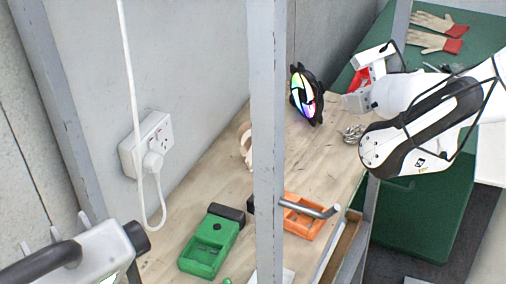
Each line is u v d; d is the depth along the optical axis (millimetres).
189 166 1217
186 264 993
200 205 1142
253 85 555
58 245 295
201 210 1131
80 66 800
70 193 904
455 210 1784
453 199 1760
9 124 745
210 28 1125
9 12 690
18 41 716
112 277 355
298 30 1695
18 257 833
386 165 892
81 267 333
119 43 867
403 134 860
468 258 2082
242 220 1068
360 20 2391
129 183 1012
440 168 952
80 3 763
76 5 757
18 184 790
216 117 1273
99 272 336
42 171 828
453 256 2092
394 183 1840
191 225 1101
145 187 1068
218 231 1046
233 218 1065
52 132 823
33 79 759
